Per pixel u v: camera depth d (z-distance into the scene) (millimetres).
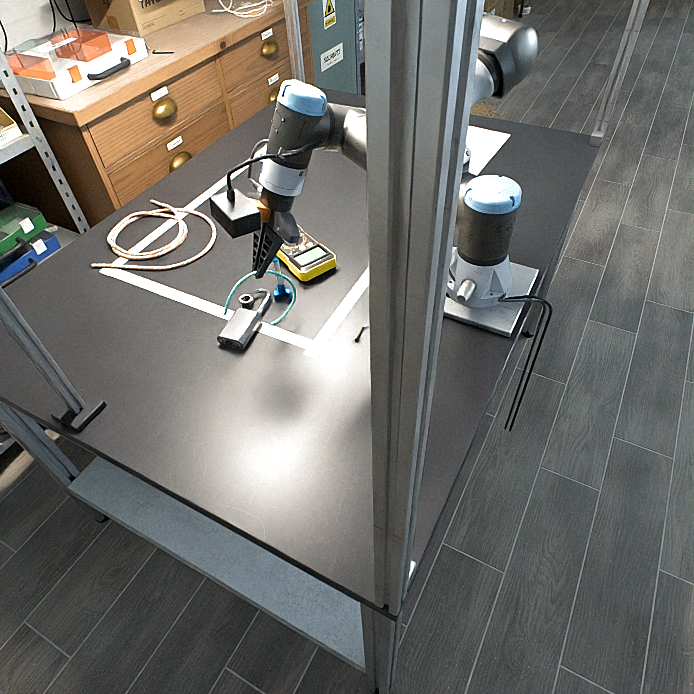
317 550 662
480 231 837
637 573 1327
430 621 1272
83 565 1401
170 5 1633
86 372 884
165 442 782
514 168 1279
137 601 1332
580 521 1425
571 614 1270
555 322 1940
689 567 1331
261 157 682
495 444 1599
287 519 692
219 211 719
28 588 1366
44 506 1522
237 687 1195
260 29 1704
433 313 259
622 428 1618
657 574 1324
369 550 660
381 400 303
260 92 1836
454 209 219
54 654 1257
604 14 4319
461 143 196
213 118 1674
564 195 1189
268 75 1843
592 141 1332
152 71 1396
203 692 1192
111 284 1041
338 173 1299
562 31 4082
